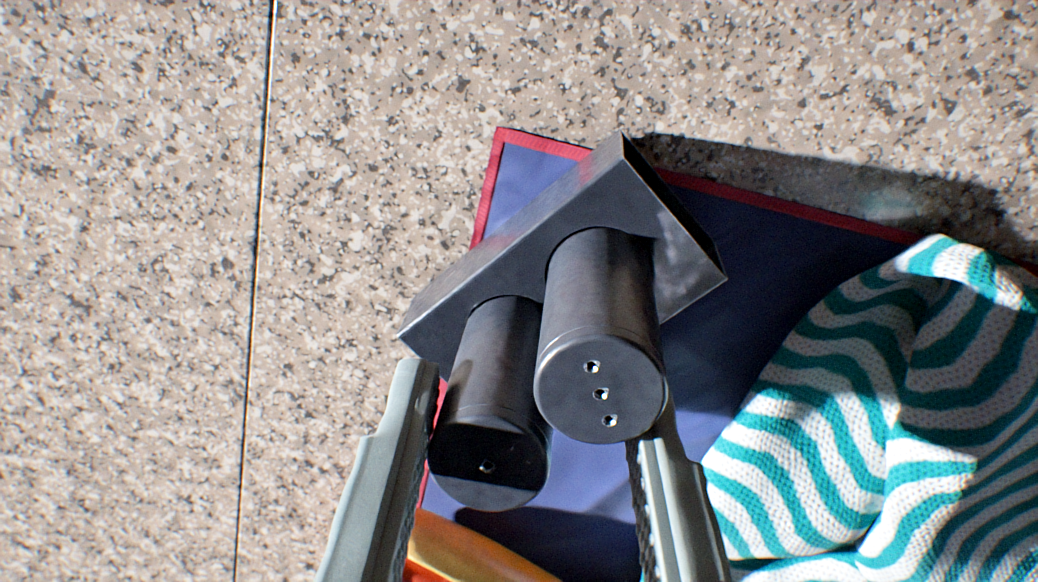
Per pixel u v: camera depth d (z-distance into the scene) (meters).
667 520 0.158
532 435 0.182
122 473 0.332
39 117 0.256
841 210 0.244
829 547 0.280
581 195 0.216
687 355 0.274
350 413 0.304
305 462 0.319
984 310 0.219
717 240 0.251
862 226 0.244
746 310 0.263
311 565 0.349
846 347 0.257
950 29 0.215
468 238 0.261
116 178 0.264
